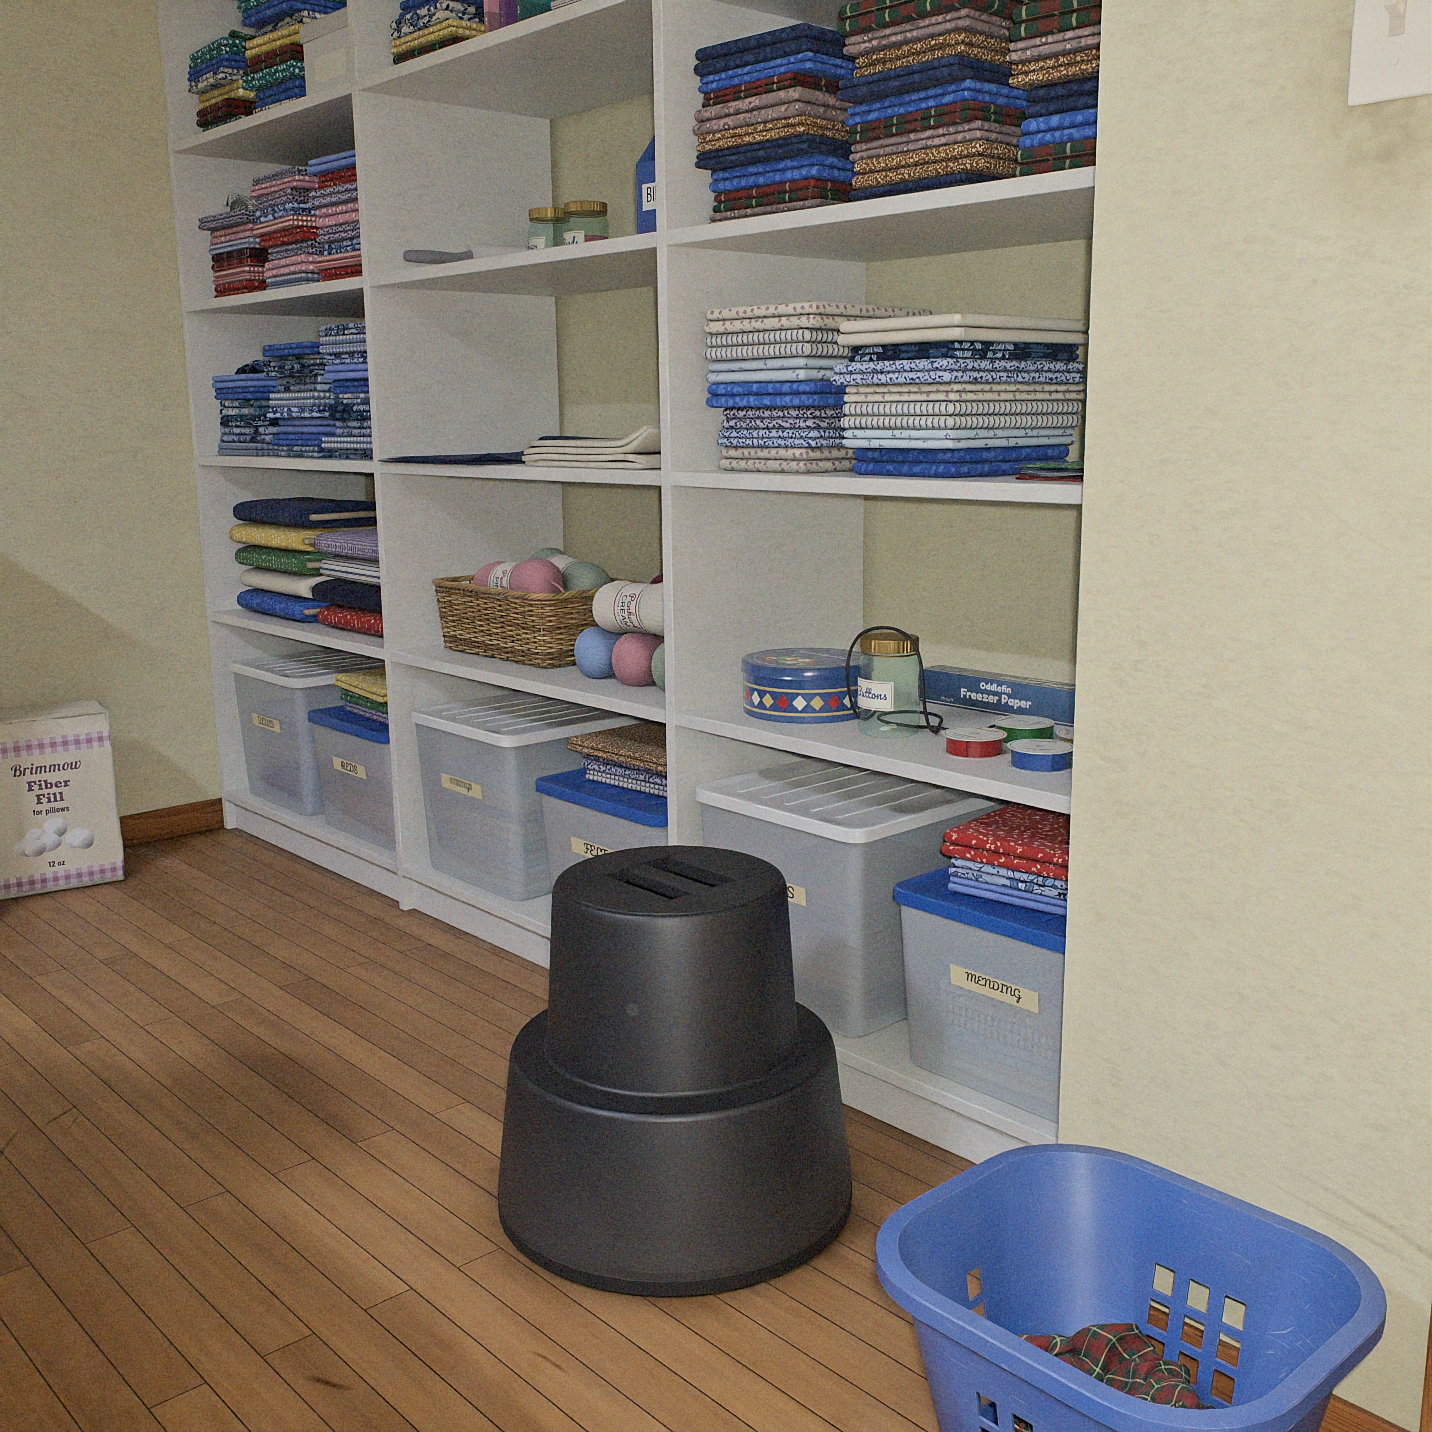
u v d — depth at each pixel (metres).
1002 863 1.769
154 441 3.144
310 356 2.855
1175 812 1.325
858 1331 1.498
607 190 2.684
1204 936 1.322
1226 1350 1.354
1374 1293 1.148
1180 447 1.269
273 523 3.088
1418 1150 1.203
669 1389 1.413
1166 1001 1.361
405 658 2.646
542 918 2.468
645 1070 1.576
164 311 3.119
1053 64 1.543
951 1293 1.297
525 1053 1.688
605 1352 1.469
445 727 2.597
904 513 2.275
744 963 1.587
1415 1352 1.231
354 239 2.659
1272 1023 1.284
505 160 2.701
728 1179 1.554
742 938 1.582
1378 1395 1.261
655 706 2.145
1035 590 2.115
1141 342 1.282
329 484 3.398
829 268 2.187
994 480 1.680
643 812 2.213
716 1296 1.560
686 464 2.054
